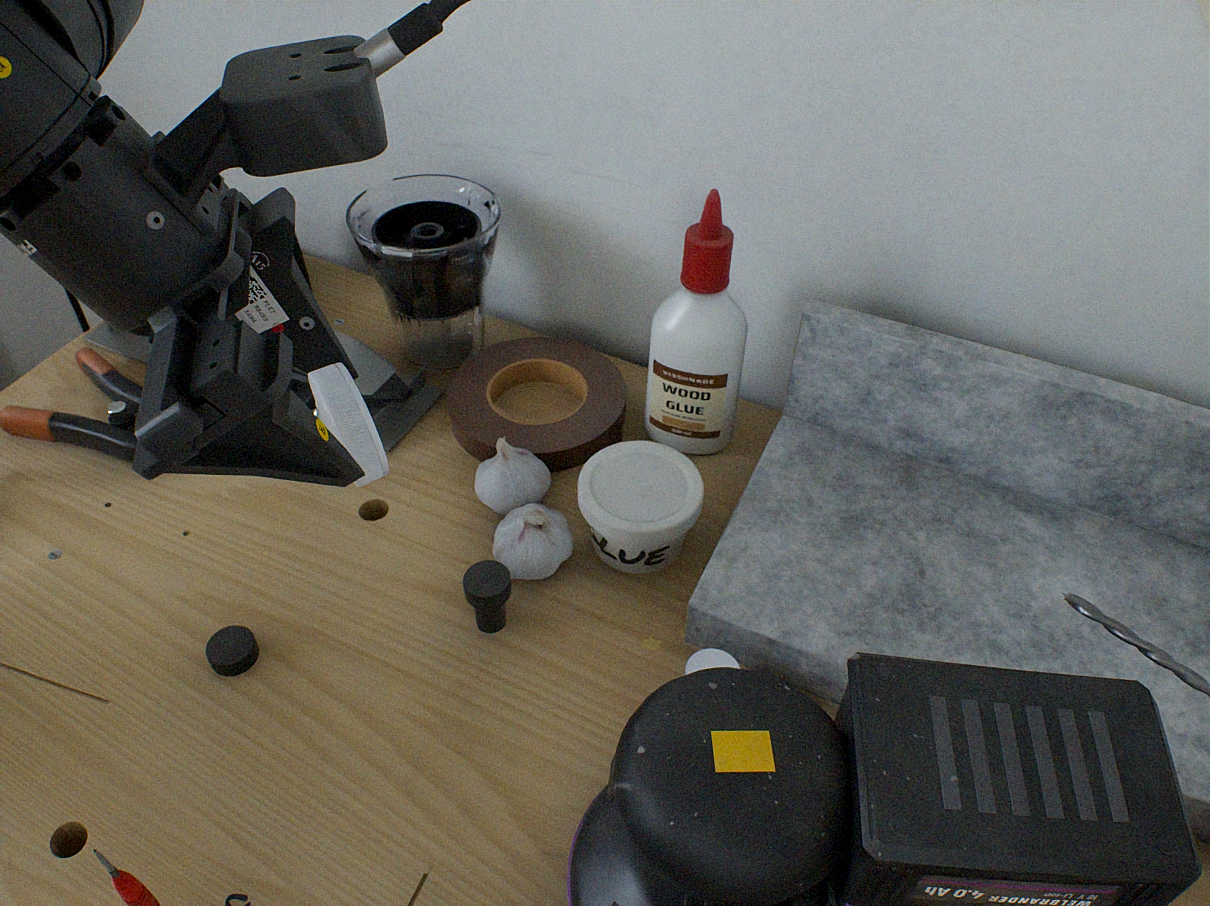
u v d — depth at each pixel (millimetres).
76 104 270
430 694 523
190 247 302
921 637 515
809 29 547
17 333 1305
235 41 763
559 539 569
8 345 1346
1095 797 314
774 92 580
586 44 619
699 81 599
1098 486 574
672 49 594
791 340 690
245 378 283
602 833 418
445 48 673
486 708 517
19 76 254
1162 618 527
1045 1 479
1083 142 514
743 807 329
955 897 319
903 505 588
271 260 376
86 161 273
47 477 640
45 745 490
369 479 378
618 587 581
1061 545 567
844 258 628
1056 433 564
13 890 431
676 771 338
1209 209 502
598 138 660
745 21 561
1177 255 527
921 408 595
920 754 326
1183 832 303
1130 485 563
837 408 624
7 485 633
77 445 664
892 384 593
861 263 625
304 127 282
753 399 743
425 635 552
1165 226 520
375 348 756
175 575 581
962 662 503
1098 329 577
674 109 619
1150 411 527
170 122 864
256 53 303
